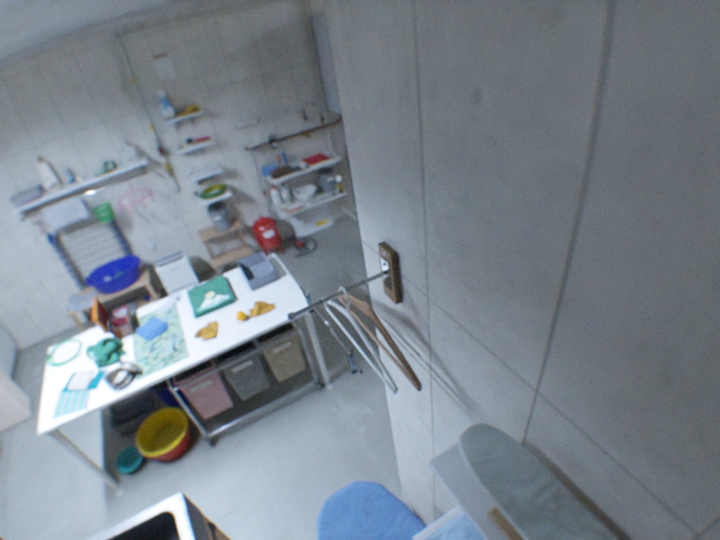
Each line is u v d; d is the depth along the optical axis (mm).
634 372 444
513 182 505
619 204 383
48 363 2330
